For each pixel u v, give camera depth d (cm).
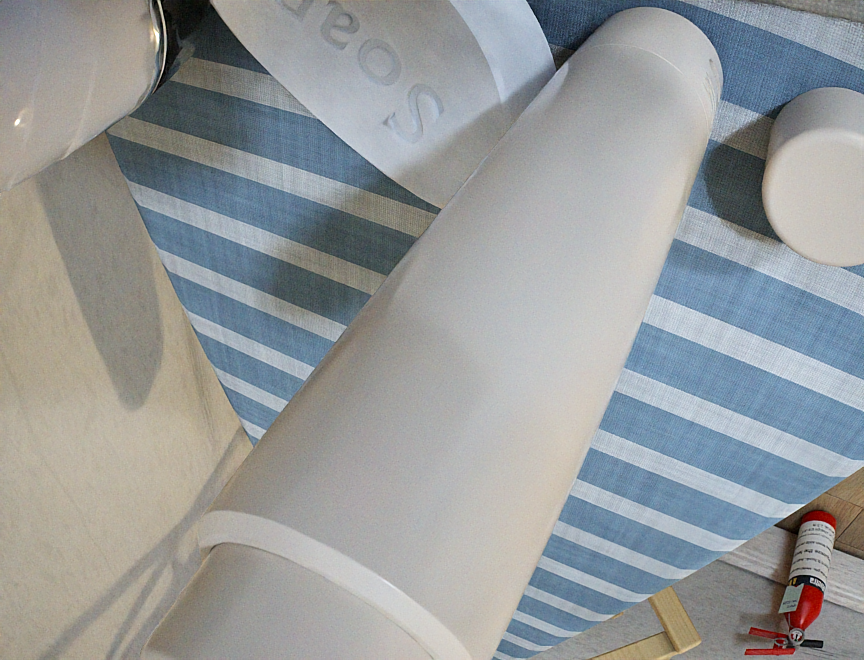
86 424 43.7
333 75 16.6
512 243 8.8
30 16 13.2
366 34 15.5
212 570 6.5
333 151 21.7
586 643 137.2
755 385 20.4
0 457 36.9
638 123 11.1
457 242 9.0
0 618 40.0
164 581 59.8
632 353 21.7
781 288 18.0
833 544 141.7
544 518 7.6
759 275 18.1
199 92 22.3
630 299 9.5
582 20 15.8
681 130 11.9
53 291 37.2
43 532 42.4
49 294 36.9
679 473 24.2
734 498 23.8
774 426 21.0
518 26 14.9
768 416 20.9
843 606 142.6
